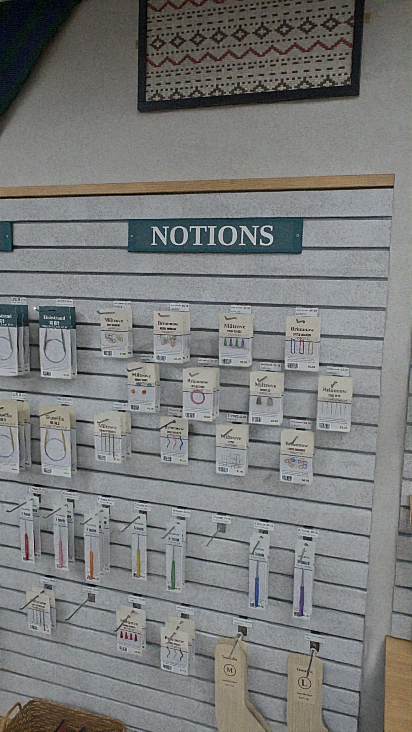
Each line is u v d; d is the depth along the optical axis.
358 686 1.580
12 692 1.981
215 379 1.553
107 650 1.828
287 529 1.594
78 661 1.869
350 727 1.600
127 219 1.648
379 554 1.540
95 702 1.866
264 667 1.663
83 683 1.872
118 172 1.656
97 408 1.742
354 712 1.592
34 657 1.936
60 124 1.697
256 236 1.518
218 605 1.687
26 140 1.739
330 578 1.571
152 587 1.751
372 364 1.473
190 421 1.650
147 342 1.665
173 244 1.594
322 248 1.493
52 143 1.712
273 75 1.480
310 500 1.578
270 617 1.639
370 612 1.566
